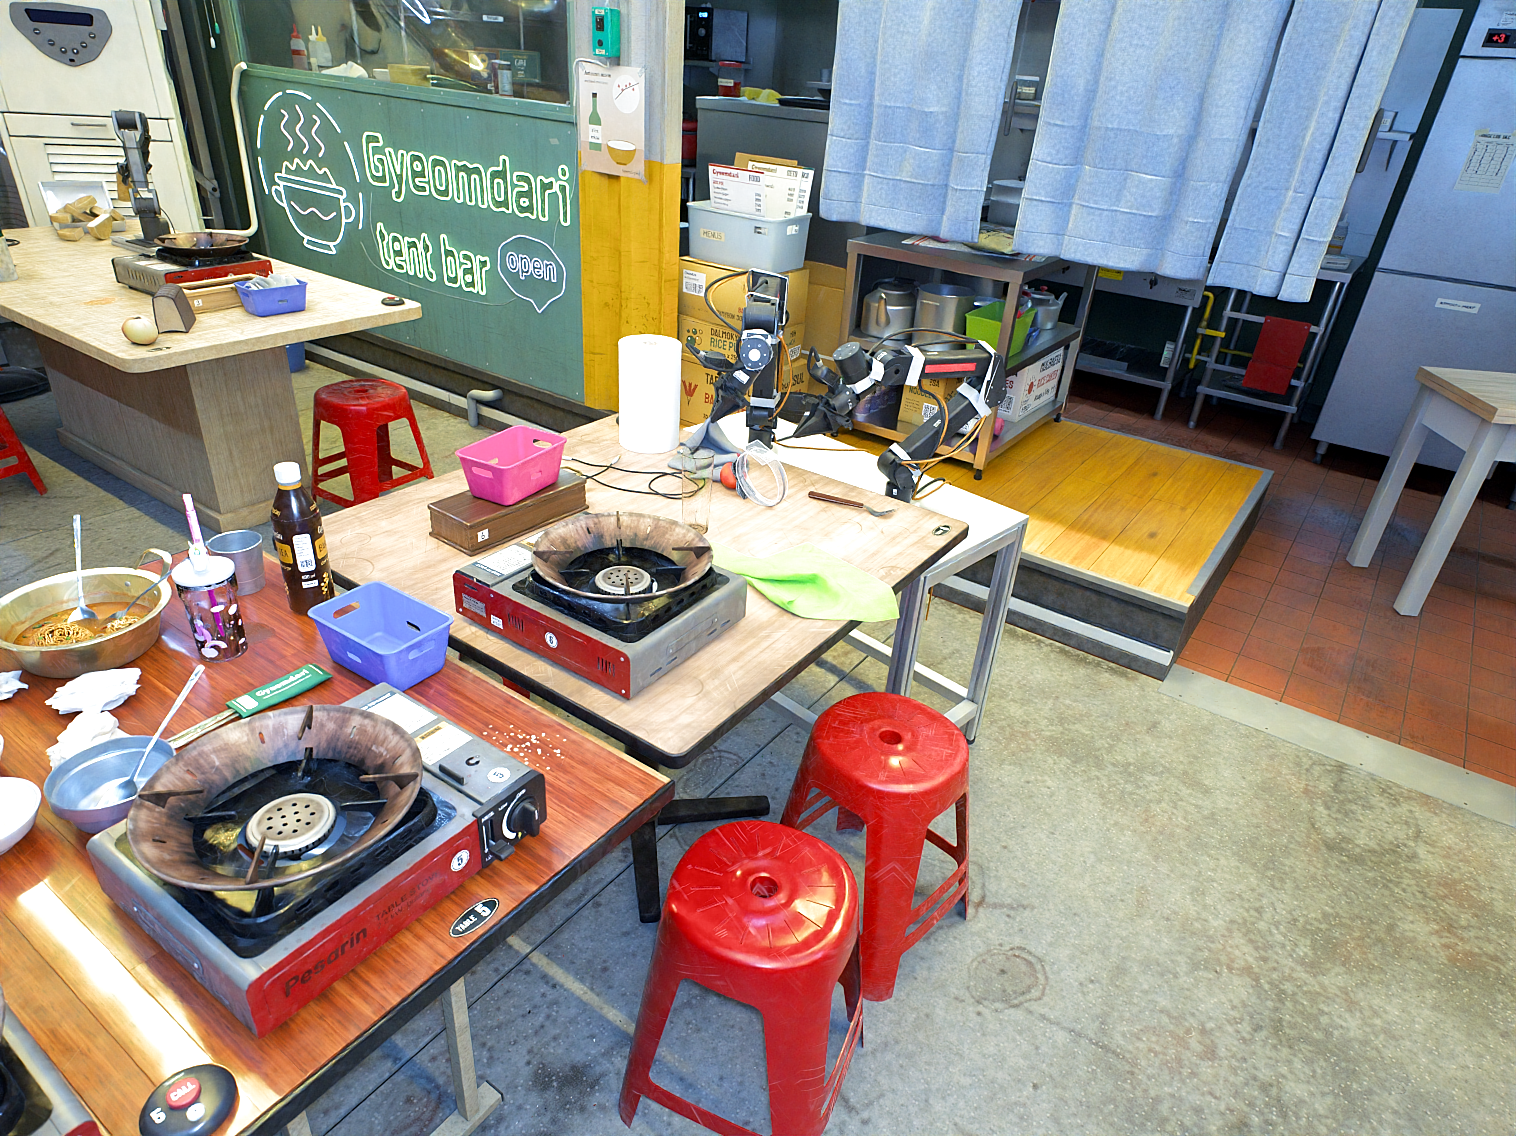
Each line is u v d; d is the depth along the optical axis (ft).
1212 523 10.562
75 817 3.443
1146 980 6.219
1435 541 10.287
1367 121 7.115
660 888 6.617
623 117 10.535
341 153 13.719
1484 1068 5.841
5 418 10.778
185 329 8.911
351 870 3.115
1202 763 8.213
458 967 3.212
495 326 13.170
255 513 10.814
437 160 12.616
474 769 3.579
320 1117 5.118
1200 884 6.985
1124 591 9.171
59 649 4.186
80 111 12.588
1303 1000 6.171
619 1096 5.313
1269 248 7.781
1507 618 10.854
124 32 12.400
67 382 11.707
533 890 3.476
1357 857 7.342
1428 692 9.417
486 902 3.414
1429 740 8.724
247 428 10.481
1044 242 8.904
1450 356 13.188
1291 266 7.703
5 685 4.225
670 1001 4.667
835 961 4.507
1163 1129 5.359
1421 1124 5.498
